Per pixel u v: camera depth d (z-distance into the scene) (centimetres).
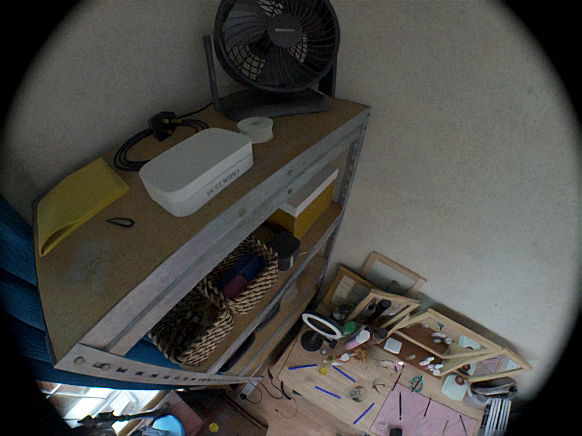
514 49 20.3
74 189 22.9
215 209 21.7
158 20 28.7
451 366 75.7
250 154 25.5
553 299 36.6
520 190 34.1
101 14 19.6
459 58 28.7
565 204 26.5
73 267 15.4
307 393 82.7
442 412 68.2
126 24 24.4
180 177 19.6
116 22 22.7
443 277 65.0
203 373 35.8
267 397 132.2
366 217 72.8
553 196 28.2
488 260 49.4
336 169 61.2
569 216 26.6
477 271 54.0
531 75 20.8
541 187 29.8
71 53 19.6
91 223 19.7
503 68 23.9
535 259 37.7
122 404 68.7
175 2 28.6
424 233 60.8
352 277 92.4
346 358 77.5
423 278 70.8
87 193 22.6
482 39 23.3
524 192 33.5
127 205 21.9
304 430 114.3
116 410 65.5
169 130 32.3
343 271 93.7
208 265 23.1
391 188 59.7
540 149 26.5
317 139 32.7
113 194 22.4
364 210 71.5
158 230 19.5
